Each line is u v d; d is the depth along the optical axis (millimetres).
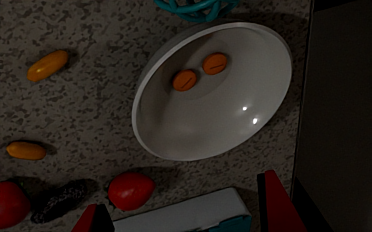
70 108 367
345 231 1034
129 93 377
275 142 455
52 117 366
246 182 472
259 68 382
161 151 374
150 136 369
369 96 1225
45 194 403
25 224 413
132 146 405
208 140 393
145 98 364
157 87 370
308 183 1099
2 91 342
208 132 394
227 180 462
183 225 441
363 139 1157
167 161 426
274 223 152
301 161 1130
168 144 380
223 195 460
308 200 930
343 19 1374
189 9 299
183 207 452
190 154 386
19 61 335
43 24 326
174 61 365
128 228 438
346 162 1125
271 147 457
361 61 1288
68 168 396
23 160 378
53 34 332
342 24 1363
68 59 346
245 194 480
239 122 394
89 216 175
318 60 1293
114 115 383
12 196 367
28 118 360
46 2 319
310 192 1086
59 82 353
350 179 1101
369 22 1365
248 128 393
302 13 388
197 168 441
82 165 399
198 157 388
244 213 450
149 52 364
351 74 1265
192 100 389
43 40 332
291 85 425
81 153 392
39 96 354
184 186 448
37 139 372
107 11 336
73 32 336
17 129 362
